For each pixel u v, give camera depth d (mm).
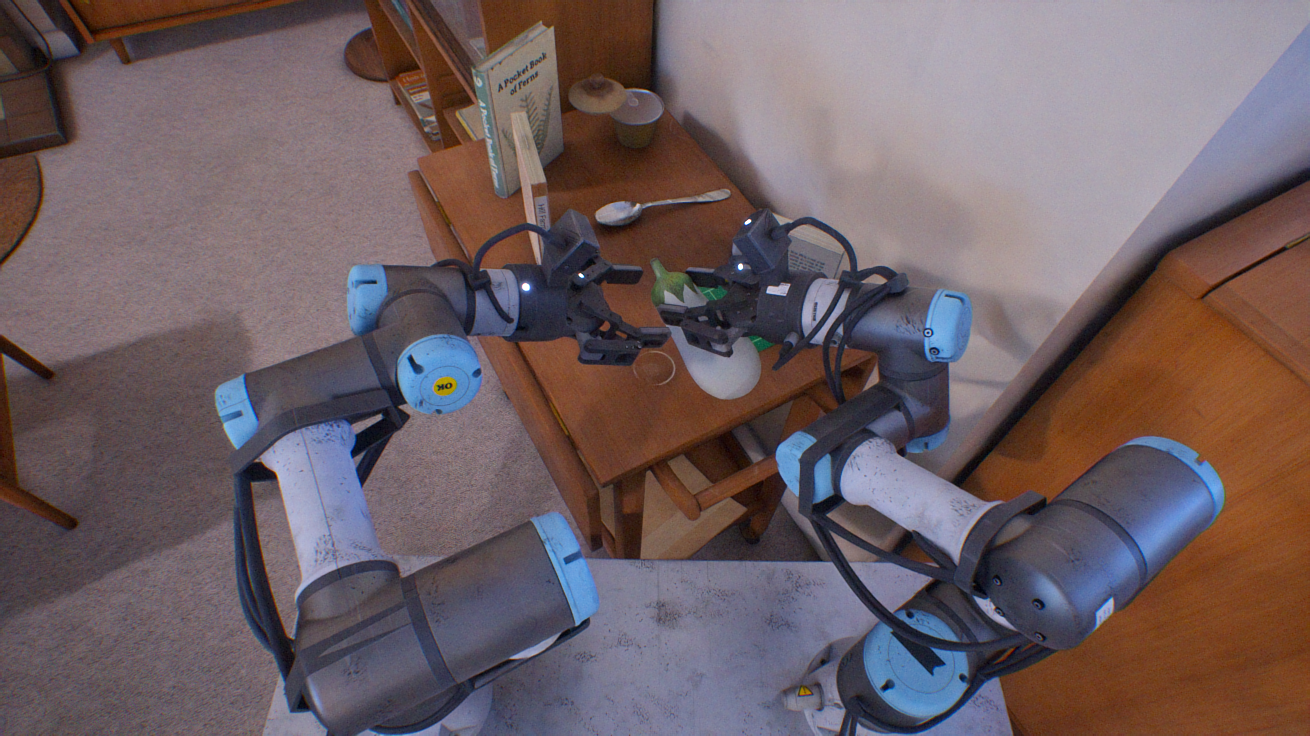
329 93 2266
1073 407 883
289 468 495
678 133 1168
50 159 2033
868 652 652
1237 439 721
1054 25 638
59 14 2281
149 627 1368
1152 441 527
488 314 652
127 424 1597
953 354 621
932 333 608
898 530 1289
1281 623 761
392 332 556
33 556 1430
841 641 811
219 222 1941
